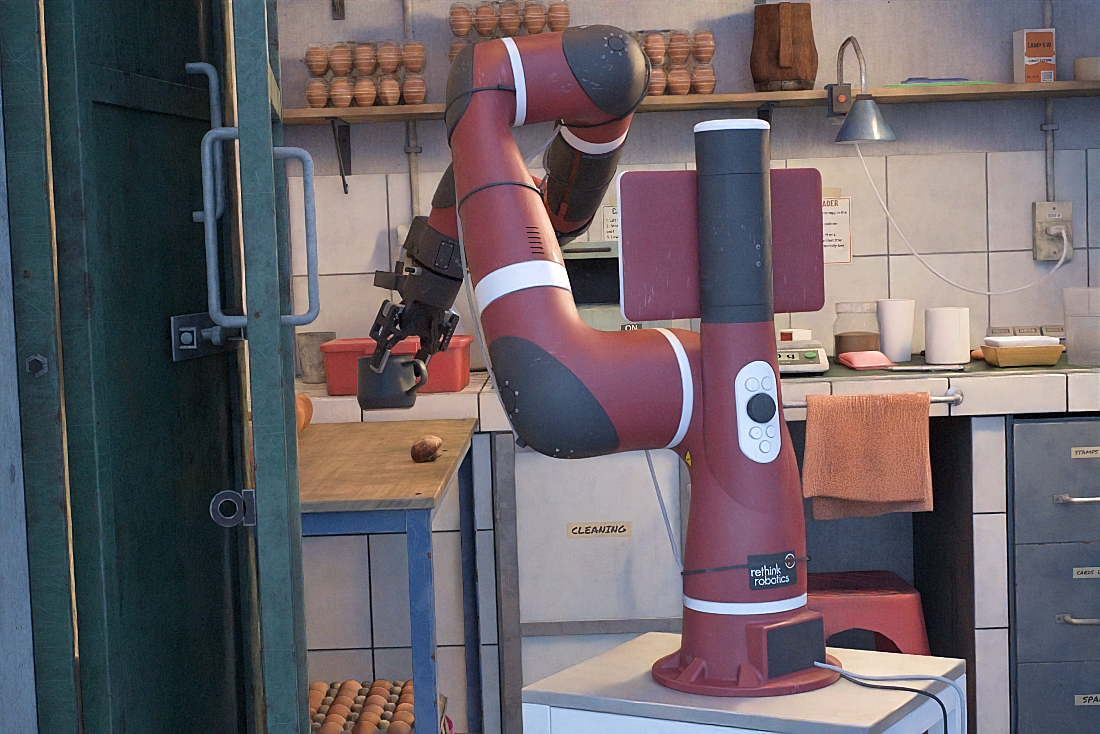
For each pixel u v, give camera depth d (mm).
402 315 2564
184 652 1816
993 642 3137
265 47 1569
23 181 1538
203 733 1871
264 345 1586
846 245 3653
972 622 3151
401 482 2303
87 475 1596
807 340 3338
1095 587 3117
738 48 3636
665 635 2232
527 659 3140
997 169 3641
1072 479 3104
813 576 3422
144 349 1736
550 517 3121
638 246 1959
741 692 1922
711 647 1966
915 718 1915
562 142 2284
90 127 1596
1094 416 3114
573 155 2286
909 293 3661
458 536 3137
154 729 1735
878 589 3283
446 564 3140
